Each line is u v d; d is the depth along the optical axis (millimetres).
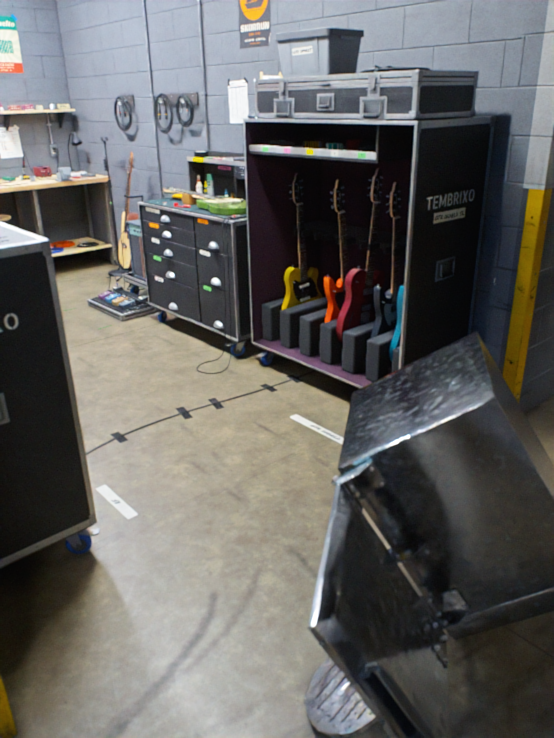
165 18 4820
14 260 1855
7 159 6181
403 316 2990
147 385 3796
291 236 3953
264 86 3336
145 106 5379
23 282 1892
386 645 1471
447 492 1759
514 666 1884
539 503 1714
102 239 6753
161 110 5212
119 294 5154
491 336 3189
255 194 3665
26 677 1886
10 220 6370
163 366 4061
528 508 1727
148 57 5109
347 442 1916
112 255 6569
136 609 2129
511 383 3174
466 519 1782
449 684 1832
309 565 2309
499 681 1838
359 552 1585
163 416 3420
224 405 3526
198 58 4653
